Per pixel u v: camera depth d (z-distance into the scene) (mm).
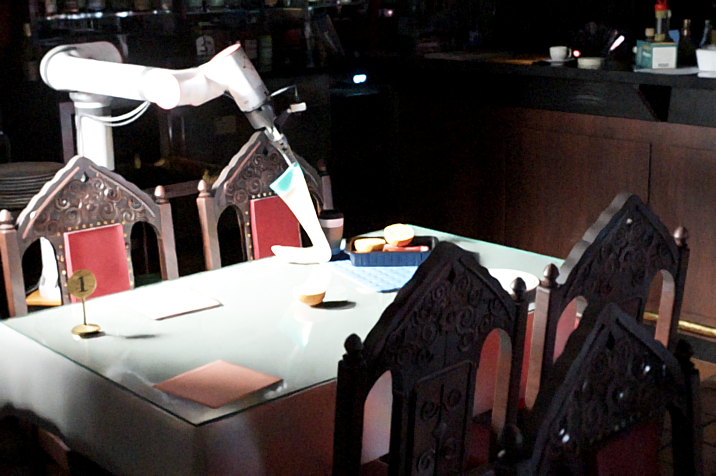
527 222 4479
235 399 1822
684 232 2188
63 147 5095
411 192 4972
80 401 2015
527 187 4445
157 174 3627
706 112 3785
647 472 1446
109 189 2632
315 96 6033
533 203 4436
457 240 2863
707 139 3801
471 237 4736
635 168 4034
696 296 3936
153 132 5517
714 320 3911
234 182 2847
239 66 2520
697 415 1553
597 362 1373
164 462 1800
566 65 3999
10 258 2491
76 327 2181
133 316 2296
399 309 1644
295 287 2343
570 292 1988
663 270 2200
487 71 4207
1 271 3079
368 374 1632
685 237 2189
